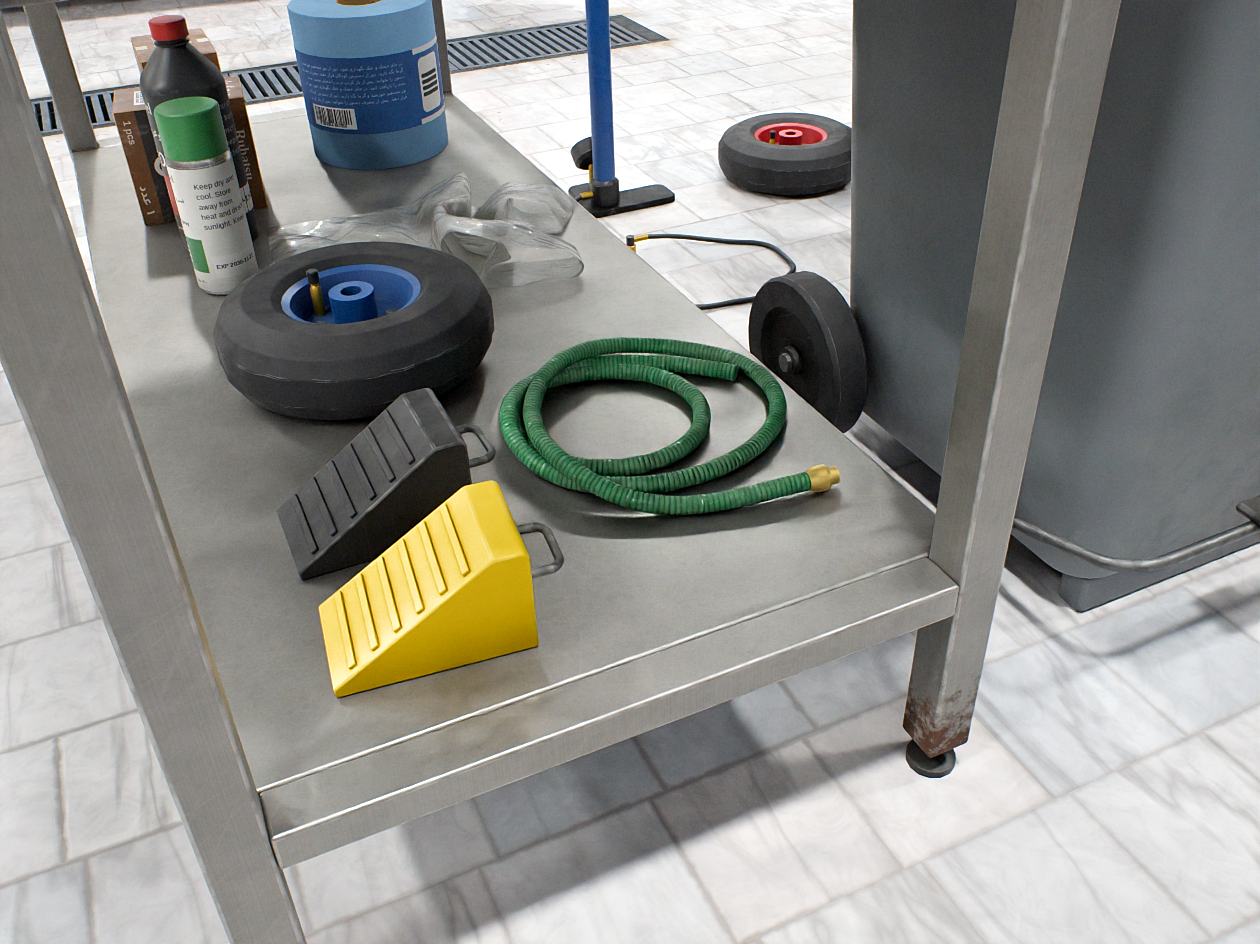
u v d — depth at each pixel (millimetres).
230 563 878
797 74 2622
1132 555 1097
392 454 874
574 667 778
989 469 780
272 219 1433
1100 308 944
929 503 1281
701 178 2107
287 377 992
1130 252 896
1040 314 721
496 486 809
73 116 1634
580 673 773
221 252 1229
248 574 867
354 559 868
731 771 979
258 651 798
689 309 1205
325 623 806
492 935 857
